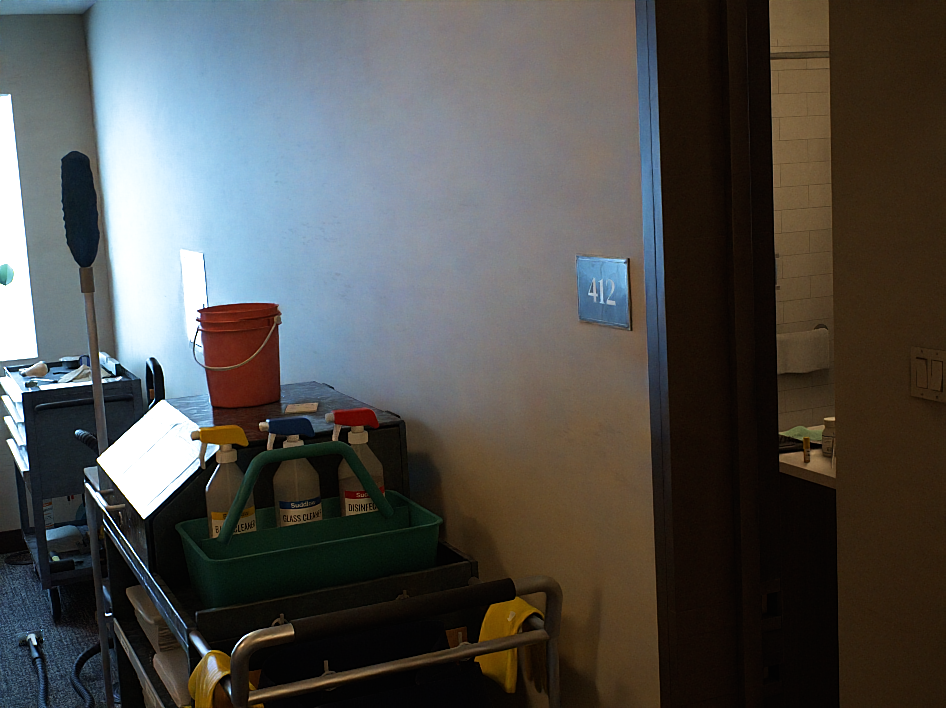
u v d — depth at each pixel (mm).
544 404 2089
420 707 1929
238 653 1753
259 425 2289
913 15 2842
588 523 1995
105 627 3160
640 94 1706
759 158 1740
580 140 1889
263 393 2725
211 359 2712
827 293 5903
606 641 1984
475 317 2301
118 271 5881
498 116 2129
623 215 1802
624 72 1759
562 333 2006
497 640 1938
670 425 1730
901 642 3096
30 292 6083
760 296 1765
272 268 3494
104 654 3166
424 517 2308
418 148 2459
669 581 1772
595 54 1824
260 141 3466
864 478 3154
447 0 2264
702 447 1754
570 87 1899
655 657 1853
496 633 2073
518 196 2093
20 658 4769
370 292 2795
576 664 2086
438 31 2314
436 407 2518
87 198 3048
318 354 3194
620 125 1783
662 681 1819
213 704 1839
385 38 2553
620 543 1911
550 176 1986
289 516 2296
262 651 2101
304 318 3270
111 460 2746
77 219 3045
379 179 2669
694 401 1741
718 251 1730
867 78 2994
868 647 3208
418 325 2558
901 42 2884
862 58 3002
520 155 2071
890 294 3002
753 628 1803
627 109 1762
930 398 2913
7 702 4370
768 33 1724
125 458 2690
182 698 2374
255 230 3613
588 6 1827
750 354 1750
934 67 2802
